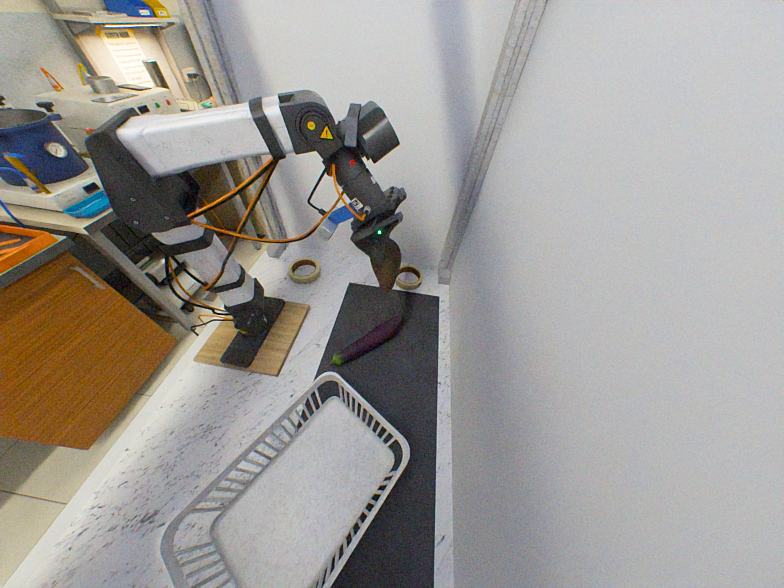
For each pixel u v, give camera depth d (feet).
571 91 0.874
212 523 1.286
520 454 0.840
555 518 0.639
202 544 1.183
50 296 2.684
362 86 1.676
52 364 2.785
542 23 1.227
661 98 0.526
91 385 3.182
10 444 3.421
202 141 0.988
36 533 2.894
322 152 1.115
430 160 1.969
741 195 0.372
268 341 2.001
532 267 0.954
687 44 0.489
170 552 1.042
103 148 0.860
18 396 2.565
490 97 1.535
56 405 2.873
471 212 2.116
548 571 0.635
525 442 0.822
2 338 2.401
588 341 0.622
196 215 1.103
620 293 0.552
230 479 1.257
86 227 2.818
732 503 0.332
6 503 3.039
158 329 3.960
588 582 0.521
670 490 0.403
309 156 2.086
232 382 1.818
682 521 0.381
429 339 2.179
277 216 2.556
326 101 1.771
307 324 2.194
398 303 2.425
